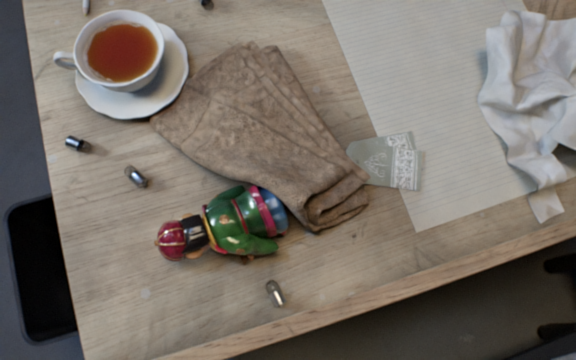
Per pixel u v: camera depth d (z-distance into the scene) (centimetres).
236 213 49.9
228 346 43.2
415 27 65.5
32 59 59.7
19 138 138.5
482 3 67.7
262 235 51.3
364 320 131.2
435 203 58.2
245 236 49.8
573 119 54.6
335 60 63.0
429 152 60.1
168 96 58.0
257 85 57.9
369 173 58.4
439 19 66.2
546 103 58.5
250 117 55.5
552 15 68.3
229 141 55.1
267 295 53.5
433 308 133.6
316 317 44.5
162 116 57.8
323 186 51.6
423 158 59.8
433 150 60.3
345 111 60.9
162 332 51.5
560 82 57.2
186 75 58.5
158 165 56.9
